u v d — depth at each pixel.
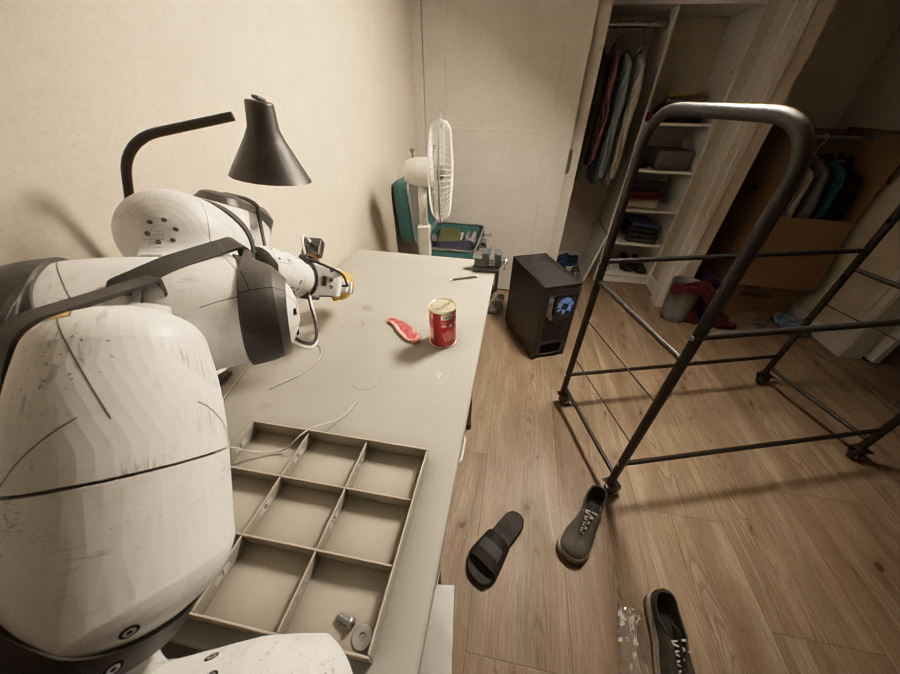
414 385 0.736
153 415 0.194
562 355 1.991
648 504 1.267
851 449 1.434
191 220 0.316
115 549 0.173
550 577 1.067
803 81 2.136
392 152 1.690
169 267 0.273
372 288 1.097
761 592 1.047
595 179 2.275
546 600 1.018
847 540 1.178
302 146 0.992
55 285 0.238
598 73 1.898
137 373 0.193
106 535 0.172
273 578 0.436
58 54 0.459
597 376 1.847
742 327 2.281
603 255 1.171
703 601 1.025
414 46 1.793
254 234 0.609
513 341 2.094
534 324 1.824
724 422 1.600
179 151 0.637
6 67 0.415
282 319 0.308
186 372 0.216
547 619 0.981
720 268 2.418
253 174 0.496
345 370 0.770
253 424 0.608
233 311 0.284
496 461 1.403
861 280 1.960
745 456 1.449
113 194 0.541
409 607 0.417
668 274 2.335
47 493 0.167
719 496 1.299
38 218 0.458
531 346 1.904
